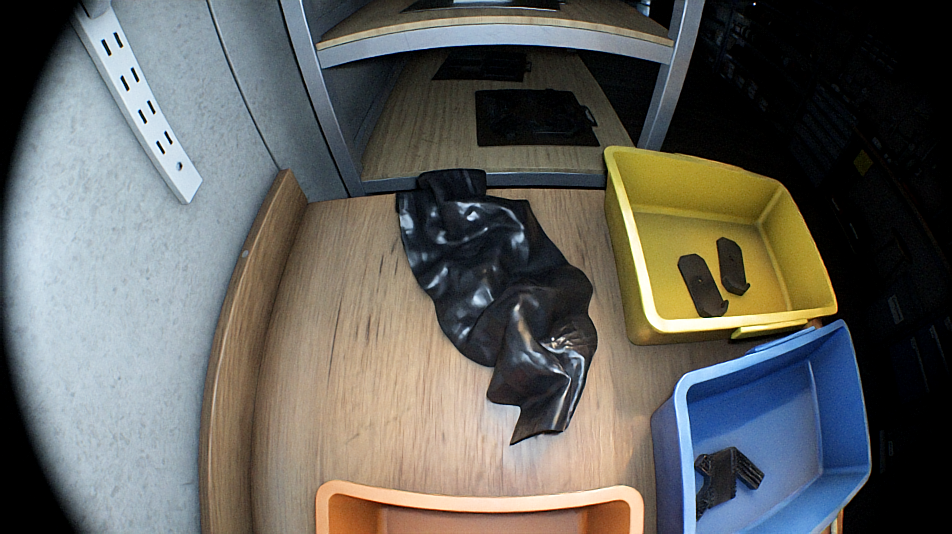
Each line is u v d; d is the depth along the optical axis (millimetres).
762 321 185
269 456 207
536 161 428
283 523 173
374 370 256
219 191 216
